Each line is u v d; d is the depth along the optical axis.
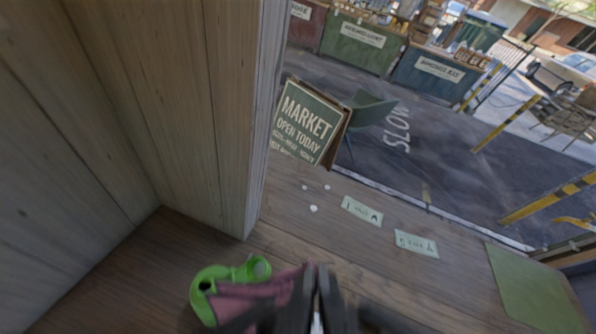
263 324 0.103
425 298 0.604
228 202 0.465
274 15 0.222
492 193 2.678
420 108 3.958
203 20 0.218
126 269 0.481
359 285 0.583
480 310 0.621
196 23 0.221
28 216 0.319
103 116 0.359
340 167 2.306
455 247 0.755
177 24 0.229
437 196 2.377
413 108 3.878
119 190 0.452
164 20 0.231
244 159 0.346
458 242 0.774
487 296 0.657
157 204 0.588
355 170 2.333
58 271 0.399
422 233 0.761
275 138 1.679
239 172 0.375
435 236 0.767
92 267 0.470
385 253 0.671
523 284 0.718
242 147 0.328
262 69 0.249
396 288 0.603
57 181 0.335
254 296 0.179
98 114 0.350
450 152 3.119
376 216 0.759
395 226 0.753
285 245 0.608
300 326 0.086
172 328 0.434
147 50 0.265
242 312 0.102
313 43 4.397
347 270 0.603
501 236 2.199
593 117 3.757
